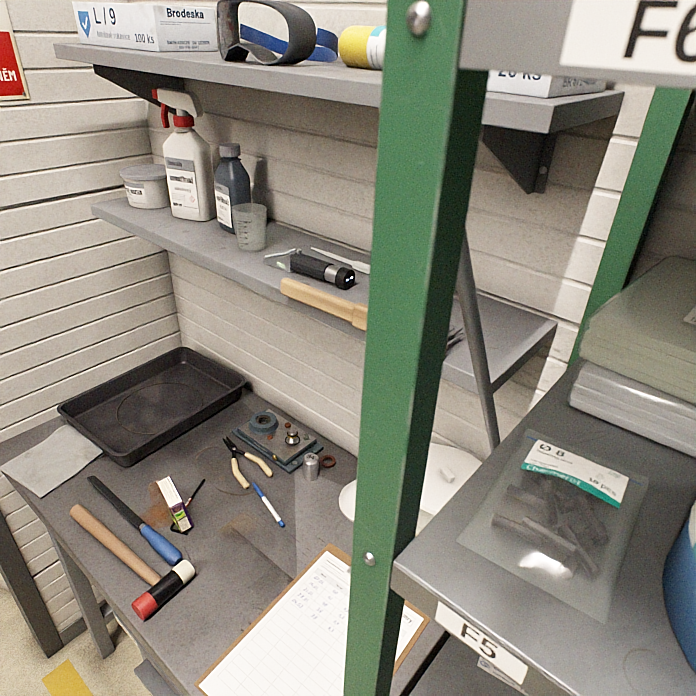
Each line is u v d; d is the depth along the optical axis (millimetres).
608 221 655
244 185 954
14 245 1108
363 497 340
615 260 628
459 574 339
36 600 1489
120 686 1549
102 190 1214
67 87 1074
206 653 811
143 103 1205
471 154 226
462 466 901
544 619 316
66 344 1279
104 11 890
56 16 1014
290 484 1113
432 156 213
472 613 317
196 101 954
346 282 799
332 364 1127
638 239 603
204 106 1073
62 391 1317
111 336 1366
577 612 320
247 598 890
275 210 1054
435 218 224
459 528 371
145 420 1264
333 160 906
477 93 211
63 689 1535
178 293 1450
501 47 180
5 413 1227
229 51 721
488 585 334
